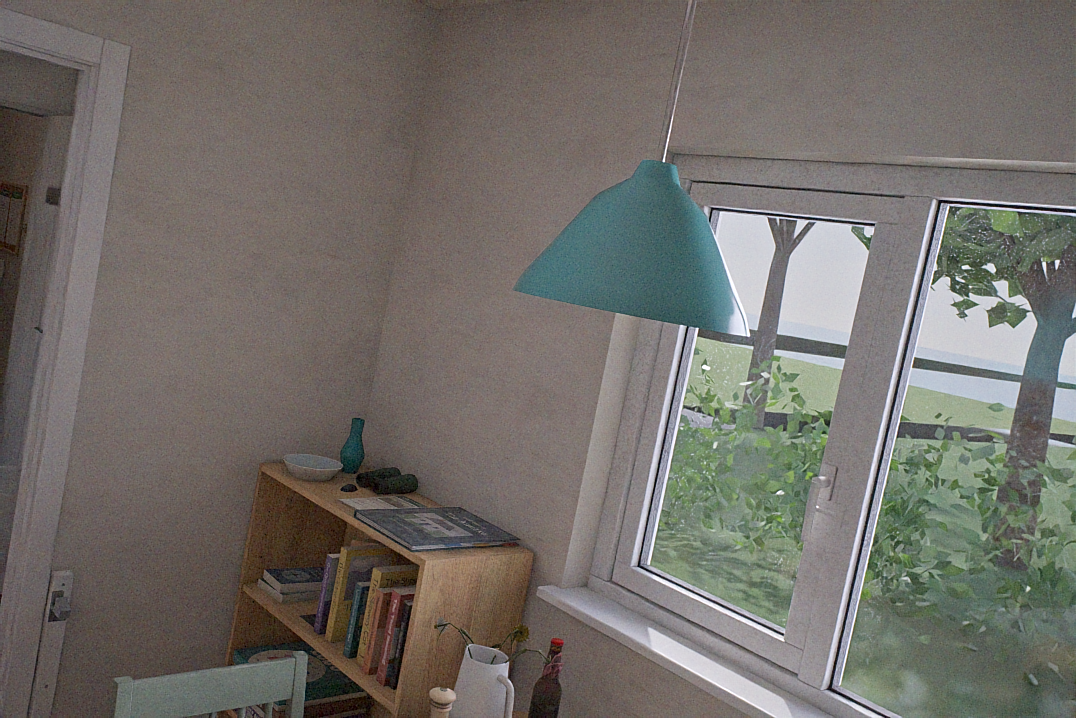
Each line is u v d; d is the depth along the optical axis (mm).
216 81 2432
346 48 2643
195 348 2527
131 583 2537
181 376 2517
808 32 1909
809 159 1974
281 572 2694
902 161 1803
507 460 2444
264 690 1947
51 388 2312
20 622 2360
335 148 2678
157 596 2590
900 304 1817
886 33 1790
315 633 2454
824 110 1869
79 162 2279
